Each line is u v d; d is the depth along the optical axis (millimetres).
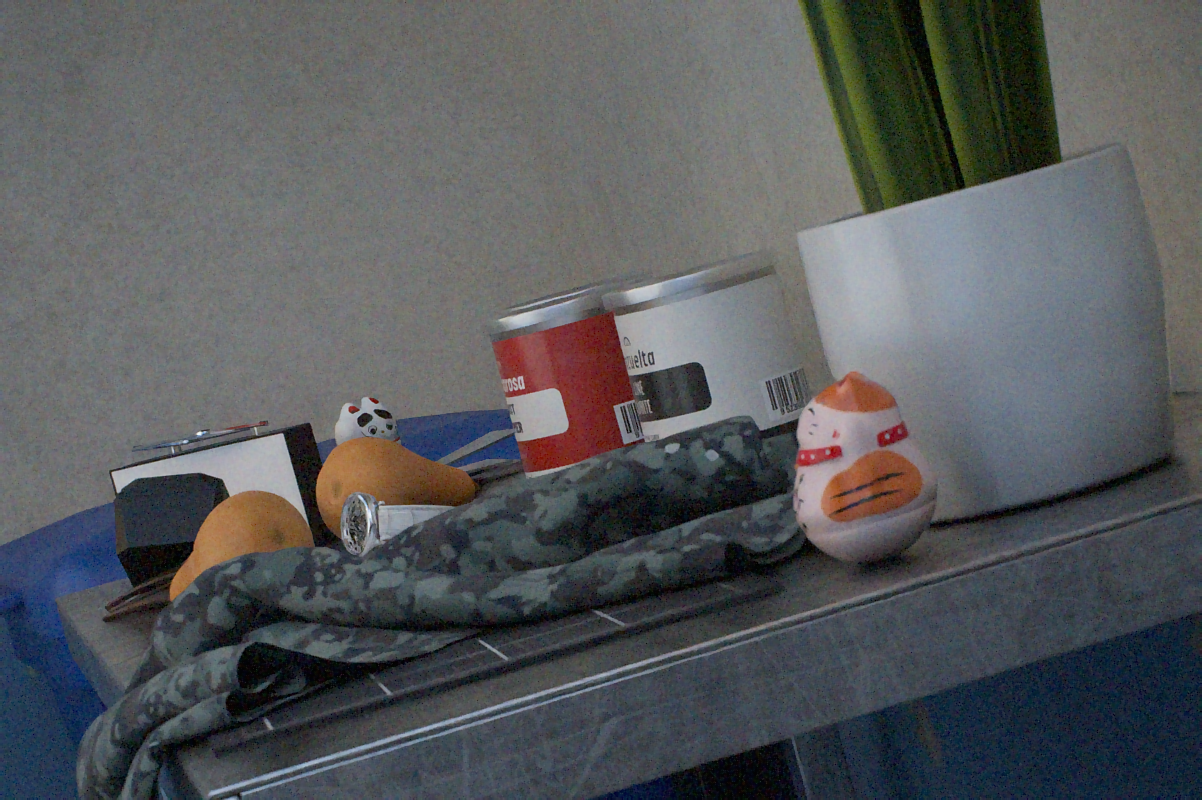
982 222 1419
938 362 1434
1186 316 1748
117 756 1520
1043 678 2153
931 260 1425
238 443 2272
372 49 3204
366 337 3217
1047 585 1340
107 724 1525
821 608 1324
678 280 2011
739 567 1521
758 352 2025
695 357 2019
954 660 1334
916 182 1461
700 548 1461
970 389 1434
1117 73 1744
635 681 1311
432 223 3223
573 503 1565
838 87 1503
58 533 2883
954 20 1442
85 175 3161
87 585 2629
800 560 1486
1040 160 1497
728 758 3151
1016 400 1432
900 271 1432
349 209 3207
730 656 1318
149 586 2129
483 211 3231
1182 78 1664
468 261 3231
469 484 2192
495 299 3237
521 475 2400
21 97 3147
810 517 1396
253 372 3199
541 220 3242
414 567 1594
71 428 3171
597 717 1309
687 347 2020
